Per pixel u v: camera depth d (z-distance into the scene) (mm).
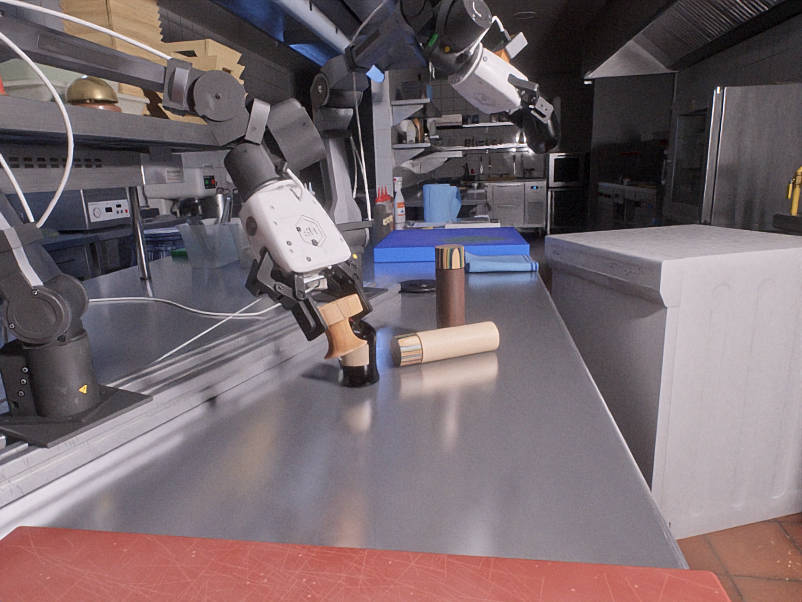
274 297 551
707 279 1422
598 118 6128
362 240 1115
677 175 3513
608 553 419
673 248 1541
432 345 826
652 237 1775
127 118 924
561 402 687
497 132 8801
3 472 510
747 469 1622
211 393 742
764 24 3918
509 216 8441
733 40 4415
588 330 1789
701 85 5214
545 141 918
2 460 519
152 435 644
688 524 1614
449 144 8968
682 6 4460
